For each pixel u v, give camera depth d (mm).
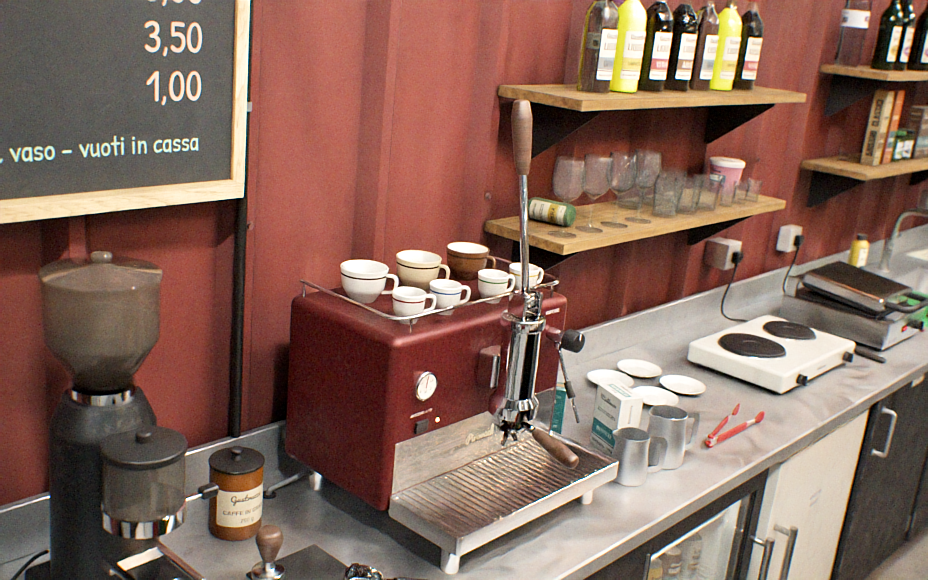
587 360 2826
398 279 2047
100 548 1508
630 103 2246
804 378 2723
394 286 1877
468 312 1883
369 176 2078
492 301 1946
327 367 1841
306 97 1932
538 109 2343
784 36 3289
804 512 2771
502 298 1987
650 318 3024
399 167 2167
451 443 1888
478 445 1953
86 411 1461
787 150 3534
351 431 1821
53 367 1686
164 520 1440
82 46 1521
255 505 1790
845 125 3753
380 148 2057
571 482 1912
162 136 1663
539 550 1853
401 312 1771
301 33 1881
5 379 1640
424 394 1783
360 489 1830
